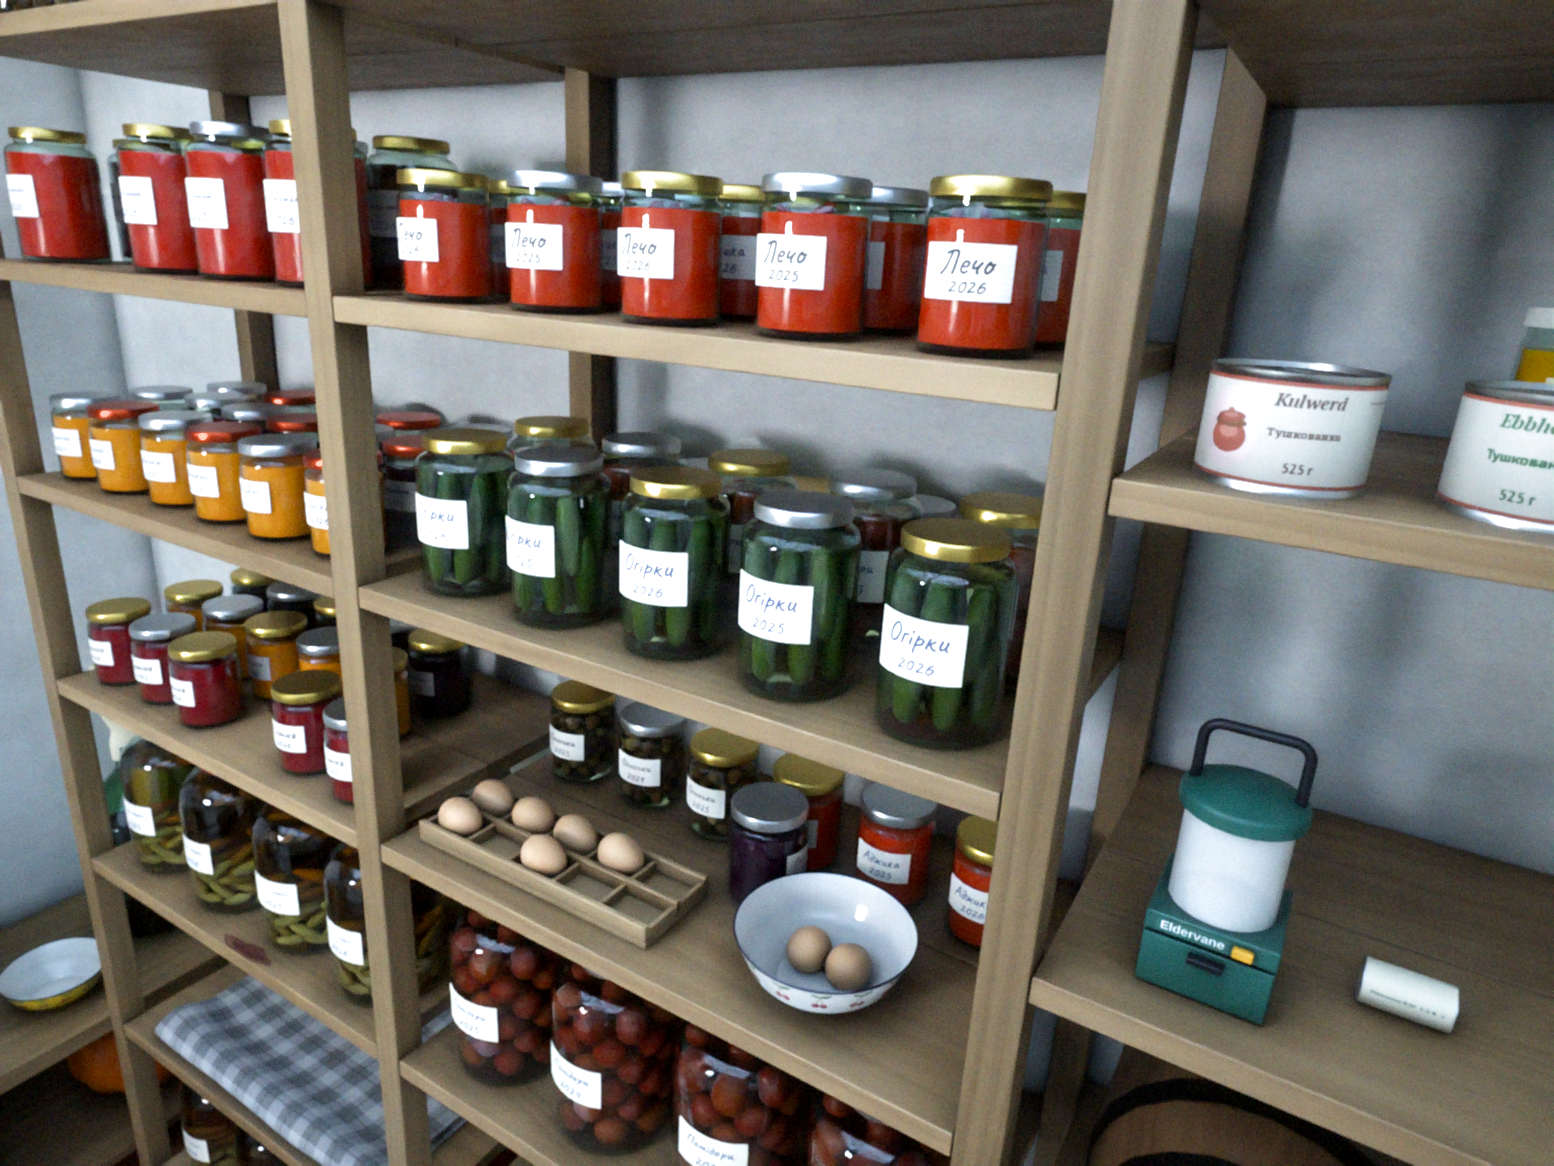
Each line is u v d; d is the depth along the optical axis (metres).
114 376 1.980
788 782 1.114
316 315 0.980
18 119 1.760
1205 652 1.022
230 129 1.069
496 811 1.190
